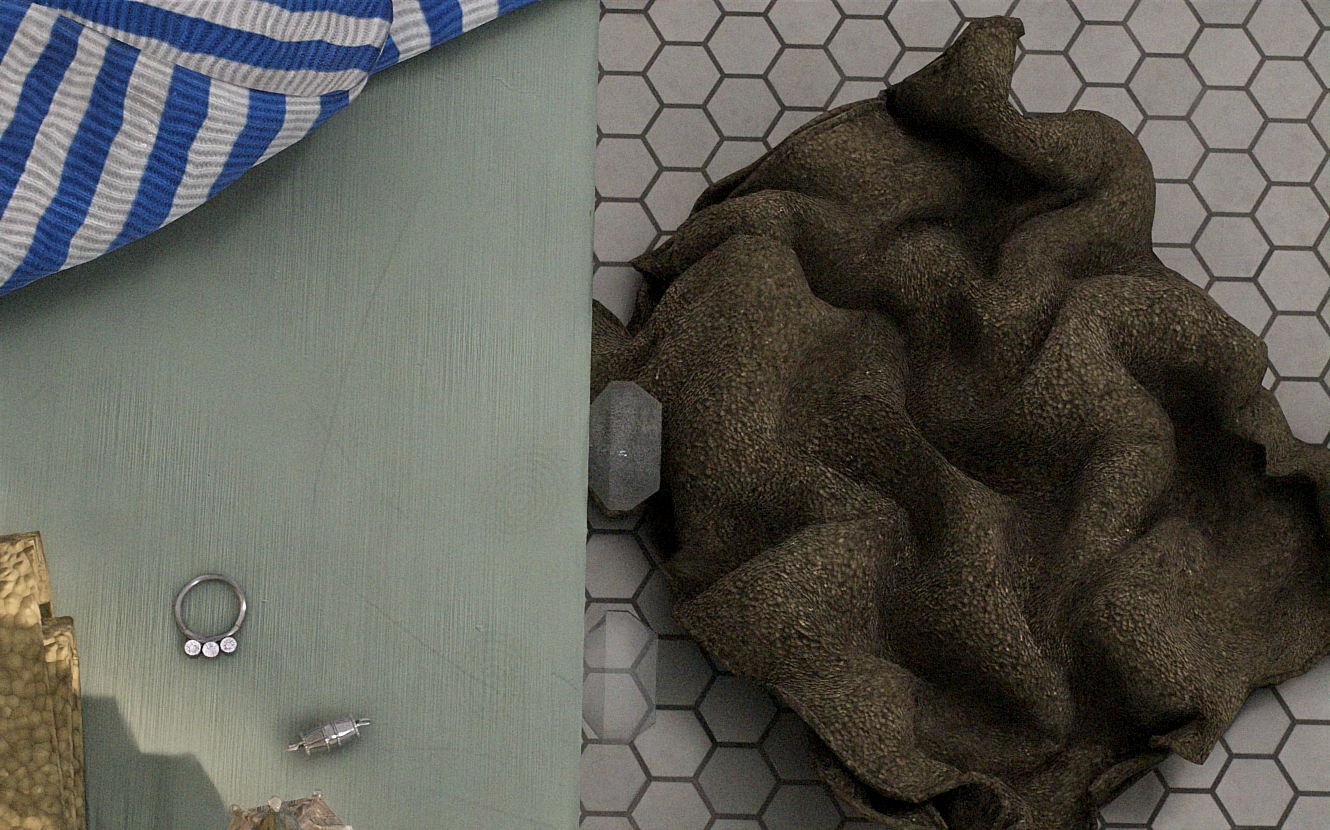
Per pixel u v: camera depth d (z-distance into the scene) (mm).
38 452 646
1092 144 1510
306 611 637
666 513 1502
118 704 631
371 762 628
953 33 1597
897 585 1466
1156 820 1476
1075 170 1510
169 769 627
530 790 626
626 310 1550
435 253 661
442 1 667
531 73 674
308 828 543
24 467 645
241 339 654
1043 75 1591
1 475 645
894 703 1411
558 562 641
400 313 657
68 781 605
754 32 1596
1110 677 1462
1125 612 1436
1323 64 1595
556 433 649
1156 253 1563
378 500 644
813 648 1428
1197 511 1512
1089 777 1462
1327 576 1489
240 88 635
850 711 1412
